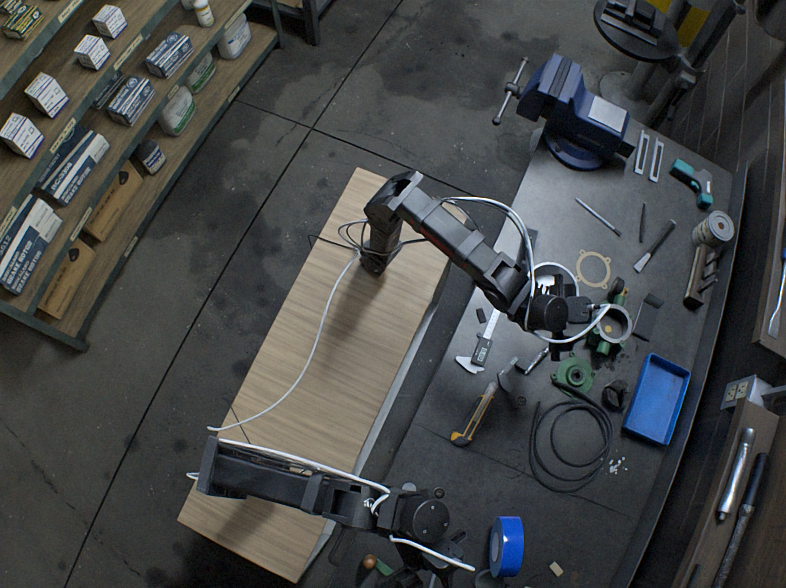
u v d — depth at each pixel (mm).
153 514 2004
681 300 1348
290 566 1160
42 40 1273
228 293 2294
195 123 2409
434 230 947
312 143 2517
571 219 1416
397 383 2034
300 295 1361
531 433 1240
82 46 1534
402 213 964
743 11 1157
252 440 1252
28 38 1250
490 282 946
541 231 1405
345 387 1292
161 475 2056
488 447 1239
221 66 2515
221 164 2486
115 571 1919
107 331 2239
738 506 768
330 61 2673
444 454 1235
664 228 1412
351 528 737
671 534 1032
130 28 1671
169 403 2149
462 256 944
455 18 2777
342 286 1368
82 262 2132
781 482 719
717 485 777
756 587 636
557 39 2745
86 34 1673
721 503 758
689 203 1438
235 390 2170
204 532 1180
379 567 1143
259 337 2237
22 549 1919
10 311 1632
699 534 752
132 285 2304
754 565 674
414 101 2593
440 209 956
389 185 1012
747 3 1795
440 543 741
